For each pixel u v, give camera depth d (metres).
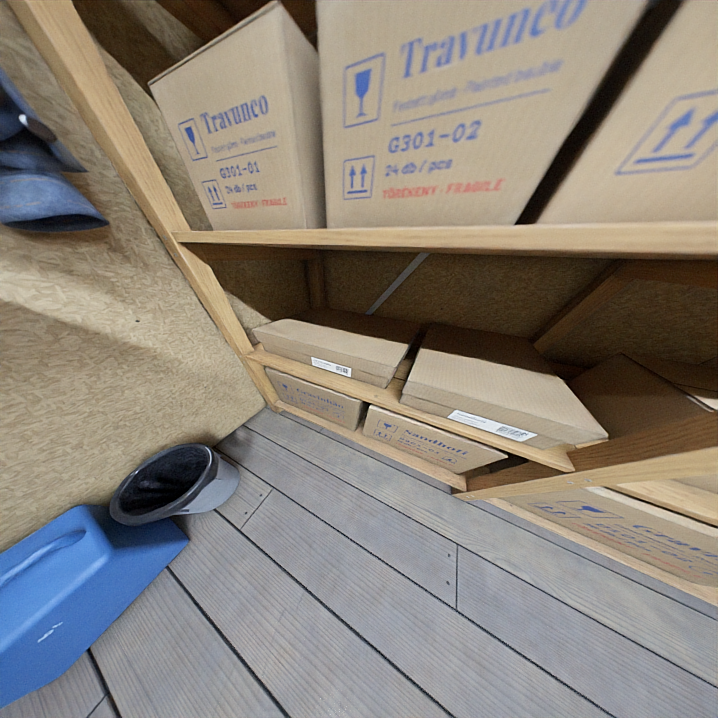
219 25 0.280
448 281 0.572
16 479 0.340
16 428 0.318
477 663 0.360
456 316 0.635
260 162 0.235
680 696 0.339
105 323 0.357
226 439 0.764
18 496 0.351
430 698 0.332
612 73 0.164
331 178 0.222
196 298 0.472
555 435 0.278
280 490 0.608
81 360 0.350
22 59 0.218
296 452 0.725
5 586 0.289
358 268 0.671
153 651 0.360
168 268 0.403
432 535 0.523
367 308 0.773
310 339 0.475
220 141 0.238
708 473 0.201
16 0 0.179
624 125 0.125
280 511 0.560
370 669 0.352
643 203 0.141
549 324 0.520
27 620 0.264
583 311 0.453
